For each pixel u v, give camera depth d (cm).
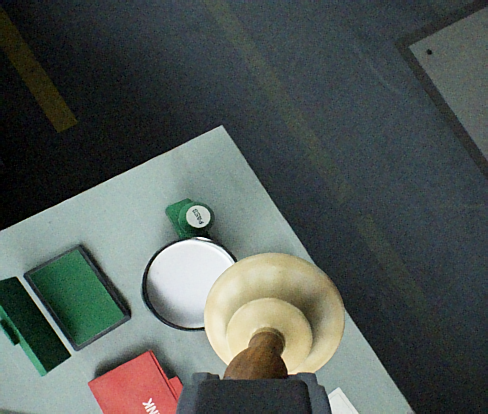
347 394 62.8
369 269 151.4
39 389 56.9
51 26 146.3
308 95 157.0
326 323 36.6
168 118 148.0
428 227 157.0
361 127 158.5
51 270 57.9
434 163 160.9
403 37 166.1
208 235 61.0
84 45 147.1
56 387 57.2
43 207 137.9
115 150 143.8
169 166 63.4
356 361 63.6
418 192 158.3
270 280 36.2
